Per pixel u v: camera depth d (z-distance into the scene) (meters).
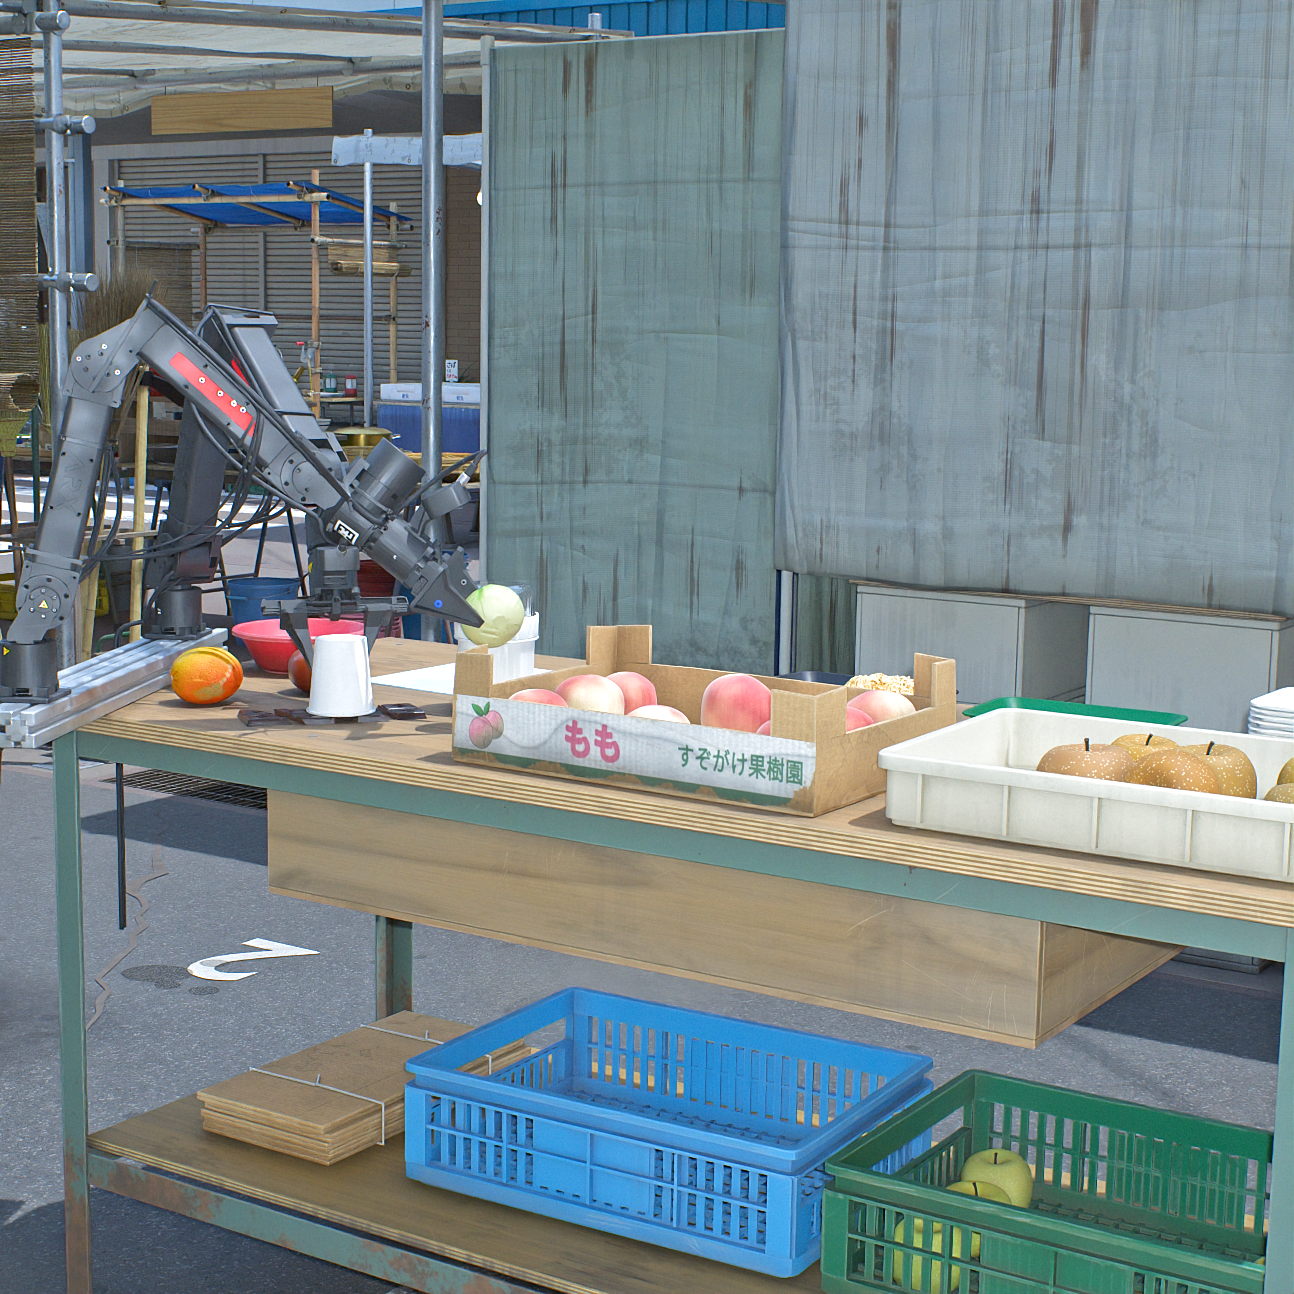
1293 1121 1.872
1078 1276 2.161
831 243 4.553
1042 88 4.277
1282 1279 1.894
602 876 2.262
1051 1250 2.164
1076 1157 2.526
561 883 2.292
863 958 2.106
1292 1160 1.877
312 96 8.783
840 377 4.582
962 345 4.422
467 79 8.523
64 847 2.671
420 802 2.362
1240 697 4.322
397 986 3.252
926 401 4.474
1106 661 4.465
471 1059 2.689
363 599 2.624
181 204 15.462
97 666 2.657
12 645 2.396
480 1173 2.559
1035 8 4.264
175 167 20.732
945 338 4.435
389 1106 2.746
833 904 2.117
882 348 4.534
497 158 5.176
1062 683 4.762
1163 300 4.194
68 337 6.276
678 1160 2.406
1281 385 4.094
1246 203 4.079
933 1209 2.243
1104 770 1.996
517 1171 2.531
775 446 4.863
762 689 2.384
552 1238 2.460
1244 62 4.046
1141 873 1.901
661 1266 2.392
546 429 5.193
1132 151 4.191
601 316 5.069
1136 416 4.253
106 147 21.036
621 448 5.086
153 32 6.665
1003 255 4.364
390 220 15.150
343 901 2.461
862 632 4.761
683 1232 2.412
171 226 20.846
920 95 4.408
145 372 6.534
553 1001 2.838
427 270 5.219
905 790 2.049
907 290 4.479
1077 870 1.921
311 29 6.799
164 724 2.513
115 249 21.230
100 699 2.557
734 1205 2.384
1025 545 4.399
